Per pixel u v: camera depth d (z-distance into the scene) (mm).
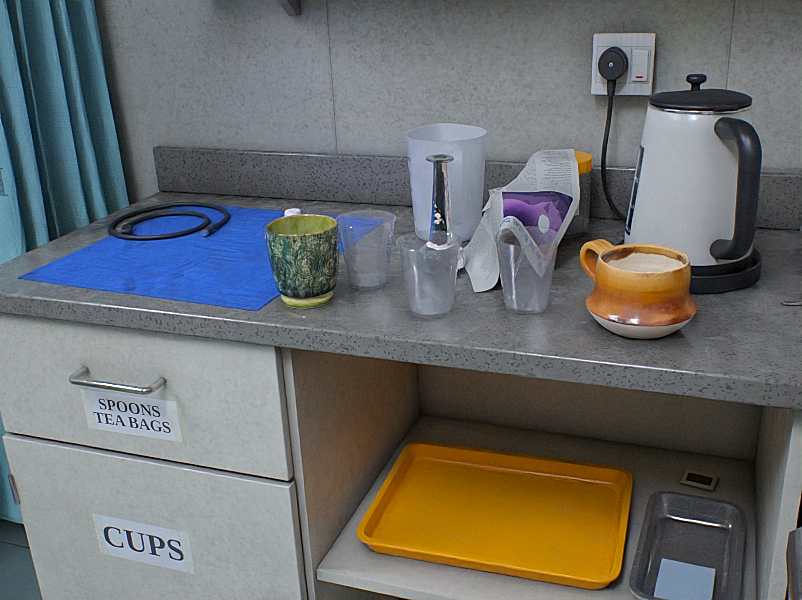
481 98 1359
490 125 1370
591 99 1305
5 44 1282
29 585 1914
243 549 1199
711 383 877
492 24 1312
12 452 1283
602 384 918
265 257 1245
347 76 1418
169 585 1277
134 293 1135
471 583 1171
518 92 1337
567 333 974
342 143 1466
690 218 1044
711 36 1219
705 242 1049
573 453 1452
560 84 1311
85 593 1349
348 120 1447
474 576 1184
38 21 1361
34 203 1357
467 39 1332
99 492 1253
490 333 982
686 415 1421
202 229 1378
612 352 926
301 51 1429
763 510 1151
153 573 1279
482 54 1333
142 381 1150
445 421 1563
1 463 1489
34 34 1368
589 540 1238
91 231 1395
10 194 1312
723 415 1400
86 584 1340
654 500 1259
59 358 1185
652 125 1054
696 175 1029
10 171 1303
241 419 1118
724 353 914
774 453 1073
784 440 965
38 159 1381
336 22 1391
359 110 1434
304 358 1112
